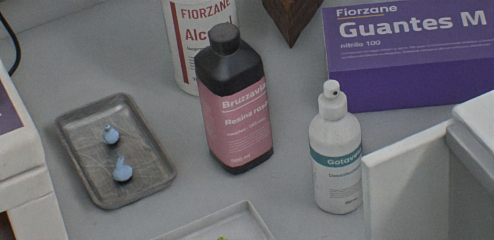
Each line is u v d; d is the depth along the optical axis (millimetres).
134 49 1602
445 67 1441
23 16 1633
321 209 1369
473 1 1514
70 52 1607
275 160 1431
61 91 1551
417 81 1452
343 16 1511
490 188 892
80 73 1574
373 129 1458
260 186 1402
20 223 1194
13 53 1615
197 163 1437
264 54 1575
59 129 1469
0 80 1199
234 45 1321
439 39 1465
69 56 1601
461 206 1001
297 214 1366
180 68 1502
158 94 1533
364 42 1471
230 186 1405
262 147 1410
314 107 1494
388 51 1455
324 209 1361
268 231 1324
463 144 910
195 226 1347
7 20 1625
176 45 1478
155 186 1388
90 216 1387
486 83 1460
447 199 987
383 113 1477
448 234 1015
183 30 1453
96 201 1376
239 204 1360
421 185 960
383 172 929
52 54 1607
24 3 1622
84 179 1403
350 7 1523
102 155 1457
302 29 1599
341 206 1349
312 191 1390
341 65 1443
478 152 902
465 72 1447
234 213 1365
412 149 930
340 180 1322
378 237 972
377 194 941
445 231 1010
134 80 1556
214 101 1347
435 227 1001
